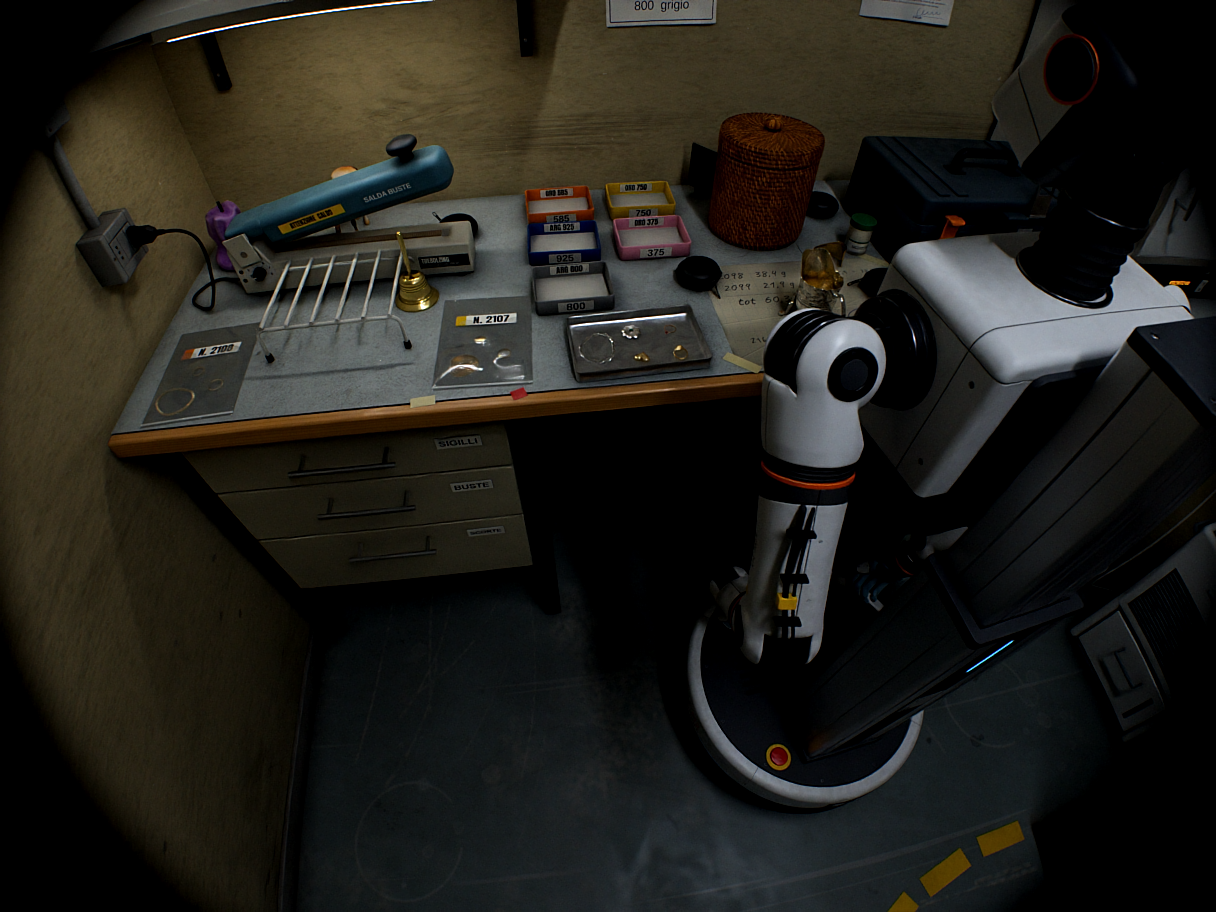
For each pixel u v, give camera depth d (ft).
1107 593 5.069
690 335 2.988
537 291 3.227
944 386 1.590
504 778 4.174
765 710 3.723
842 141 4.034
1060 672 4.598
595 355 2.885
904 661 2.307
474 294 3.238
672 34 3.367
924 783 4.091
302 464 2.965
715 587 3.142
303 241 3.227
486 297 3.220
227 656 3.414
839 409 1.632
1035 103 1.261
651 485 5.951
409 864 3.765
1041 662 4.669
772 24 3.372
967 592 1.955
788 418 1.698
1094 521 1.397
